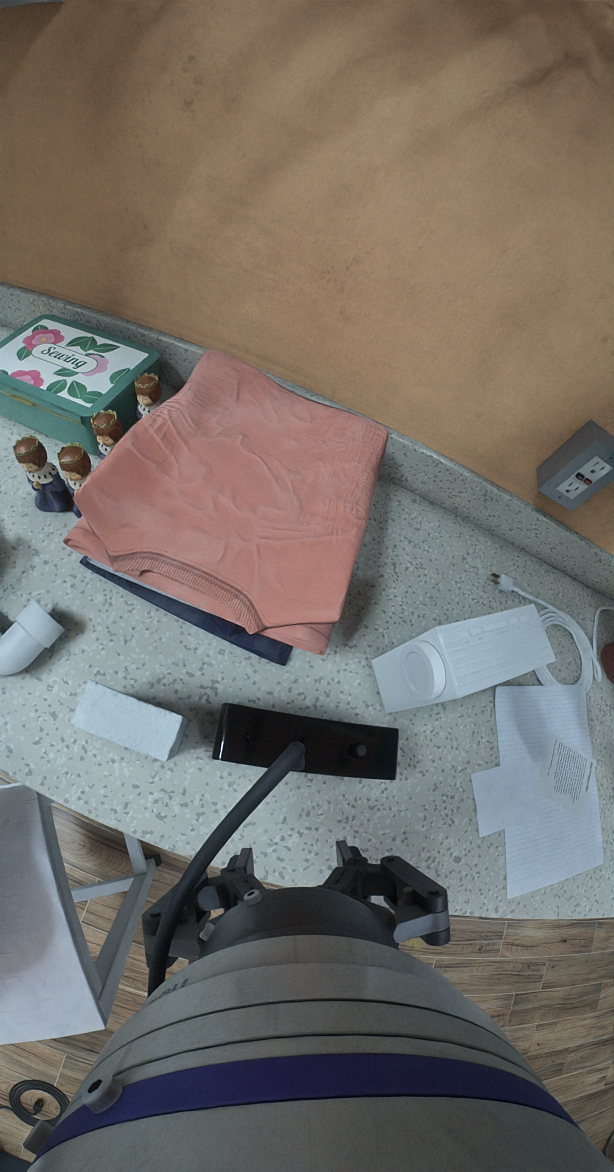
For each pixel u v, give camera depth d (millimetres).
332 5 163
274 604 379
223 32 191
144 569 360
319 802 376
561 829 430
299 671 440
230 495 424
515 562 640
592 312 331
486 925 1061
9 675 335
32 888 320
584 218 260
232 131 277
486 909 356
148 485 389
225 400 462
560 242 288
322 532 416
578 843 426
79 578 408
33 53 194
